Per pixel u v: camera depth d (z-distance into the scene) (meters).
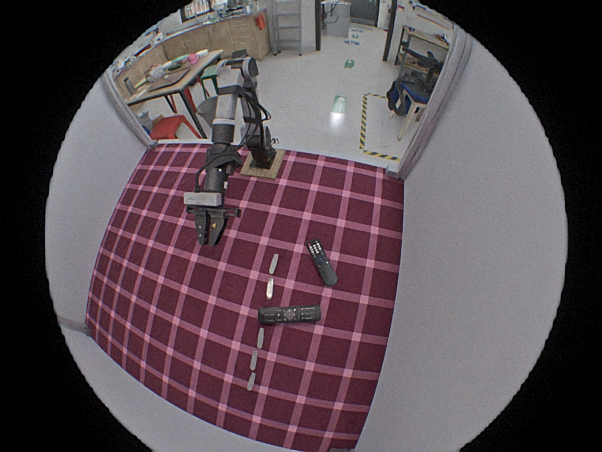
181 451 0.265
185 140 0.906
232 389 0.544
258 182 0.789
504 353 0.154
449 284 0.350
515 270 0.182
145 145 0.877
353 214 0.734
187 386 0.539
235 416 0.509
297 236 0.712
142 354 0.569
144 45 1.731
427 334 0.378
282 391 0.544
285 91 2.087
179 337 0.600
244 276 0.670
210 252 0.700
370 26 3.334
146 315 0.622
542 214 0.136
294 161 0.818
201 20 1.842
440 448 0.150
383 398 0.459
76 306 0.538
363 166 0.804
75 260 0.555
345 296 0.642
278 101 2.017
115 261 0.695
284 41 2.260
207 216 0.490
